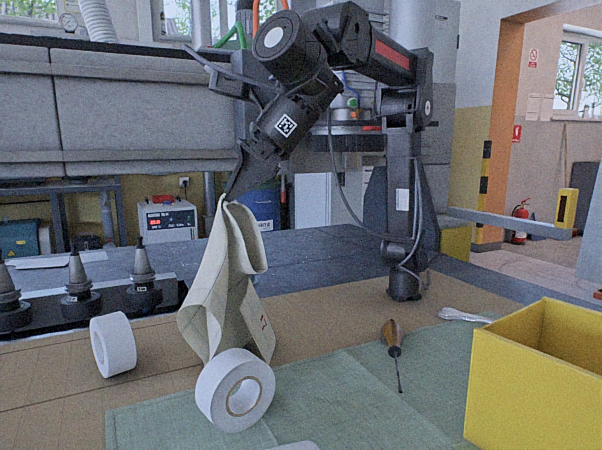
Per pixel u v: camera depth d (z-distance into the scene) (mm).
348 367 571
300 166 1073
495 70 3952
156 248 1266
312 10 497
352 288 882
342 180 2022
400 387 497
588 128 5128
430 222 1281
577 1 3372
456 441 429
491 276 1004
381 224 1511
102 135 911
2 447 424
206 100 995
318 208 2181
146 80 912
